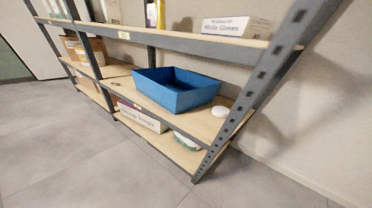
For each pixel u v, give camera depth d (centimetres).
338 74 45.9
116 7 54.5
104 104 114.8
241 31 35.0
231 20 36.7
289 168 78.2
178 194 65.9
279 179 78.7
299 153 69.5
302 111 58.6
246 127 82.1
